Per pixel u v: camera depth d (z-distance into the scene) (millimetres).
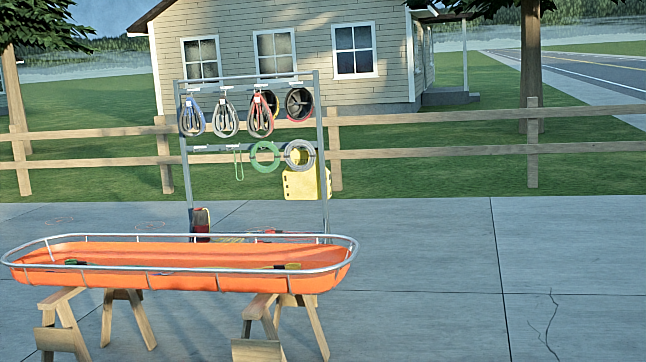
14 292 5168
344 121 7922
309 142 4782
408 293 4575
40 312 4688
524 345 3644
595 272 4691
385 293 4608
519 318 4011
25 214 8146
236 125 4768
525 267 4918
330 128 8018
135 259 3733
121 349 3974
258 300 3066
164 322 4360
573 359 3432
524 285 4553
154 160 8706
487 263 5076
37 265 3276
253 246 3580
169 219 7325
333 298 4586
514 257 5168
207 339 4043
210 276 3347
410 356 3624
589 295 4278
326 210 4868
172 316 4457
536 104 7340
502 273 4828
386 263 5262
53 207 8459
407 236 5982
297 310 4414
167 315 4481
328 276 2982
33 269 3661
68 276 3280
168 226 7005
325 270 2920
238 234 3606
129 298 3866
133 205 8224
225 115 4767
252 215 7234
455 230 6060
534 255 5178
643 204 6469
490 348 3642
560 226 5928
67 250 3872
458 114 7559
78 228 7200
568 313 4023
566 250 5238
